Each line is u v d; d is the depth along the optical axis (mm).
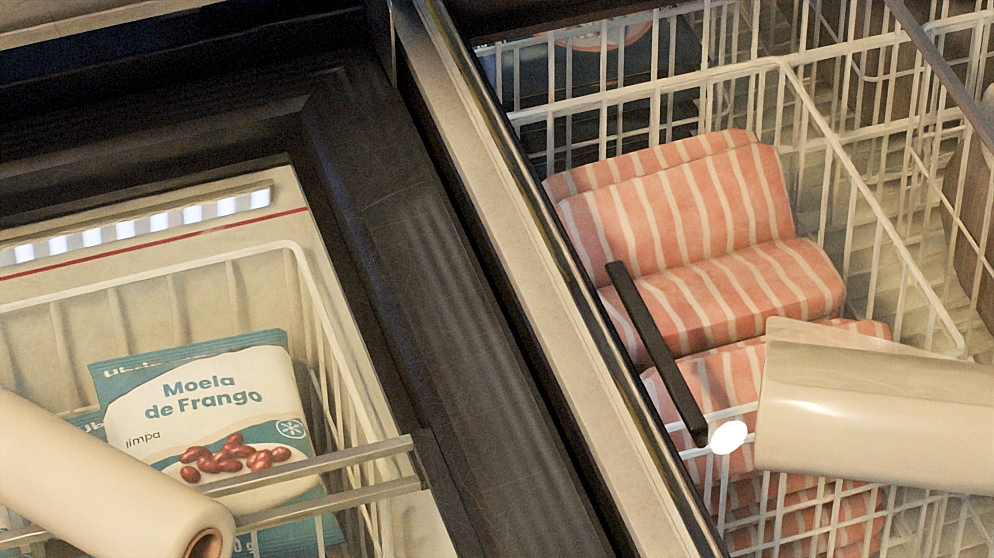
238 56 2042
